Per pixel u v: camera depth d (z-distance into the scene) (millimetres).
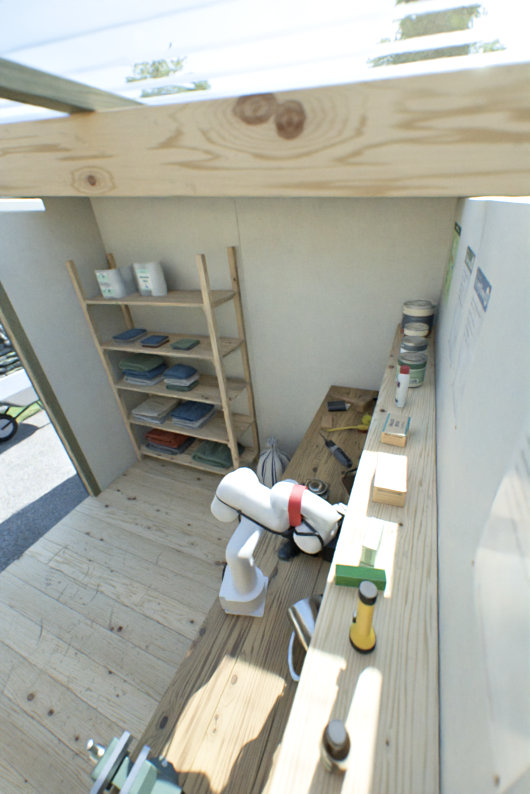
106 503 2728
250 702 860
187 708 860
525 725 225
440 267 1730
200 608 1929
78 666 1725
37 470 3193
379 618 580
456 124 280
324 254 1933
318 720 471
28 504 2800
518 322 369
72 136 429
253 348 2470
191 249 2271
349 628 570
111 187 443
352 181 330
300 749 447
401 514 768
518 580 269
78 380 2514
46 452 3444
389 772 423
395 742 446
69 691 1634
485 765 284
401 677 506
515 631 261
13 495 2913
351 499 819
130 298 2324
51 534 2495
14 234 1997
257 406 2743
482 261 651
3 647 1835
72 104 374
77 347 2470
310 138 326
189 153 380
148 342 2409
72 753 1439
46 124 436
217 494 827
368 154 314
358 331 2079
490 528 361
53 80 351
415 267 1777
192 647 982
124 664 1715
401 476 800
